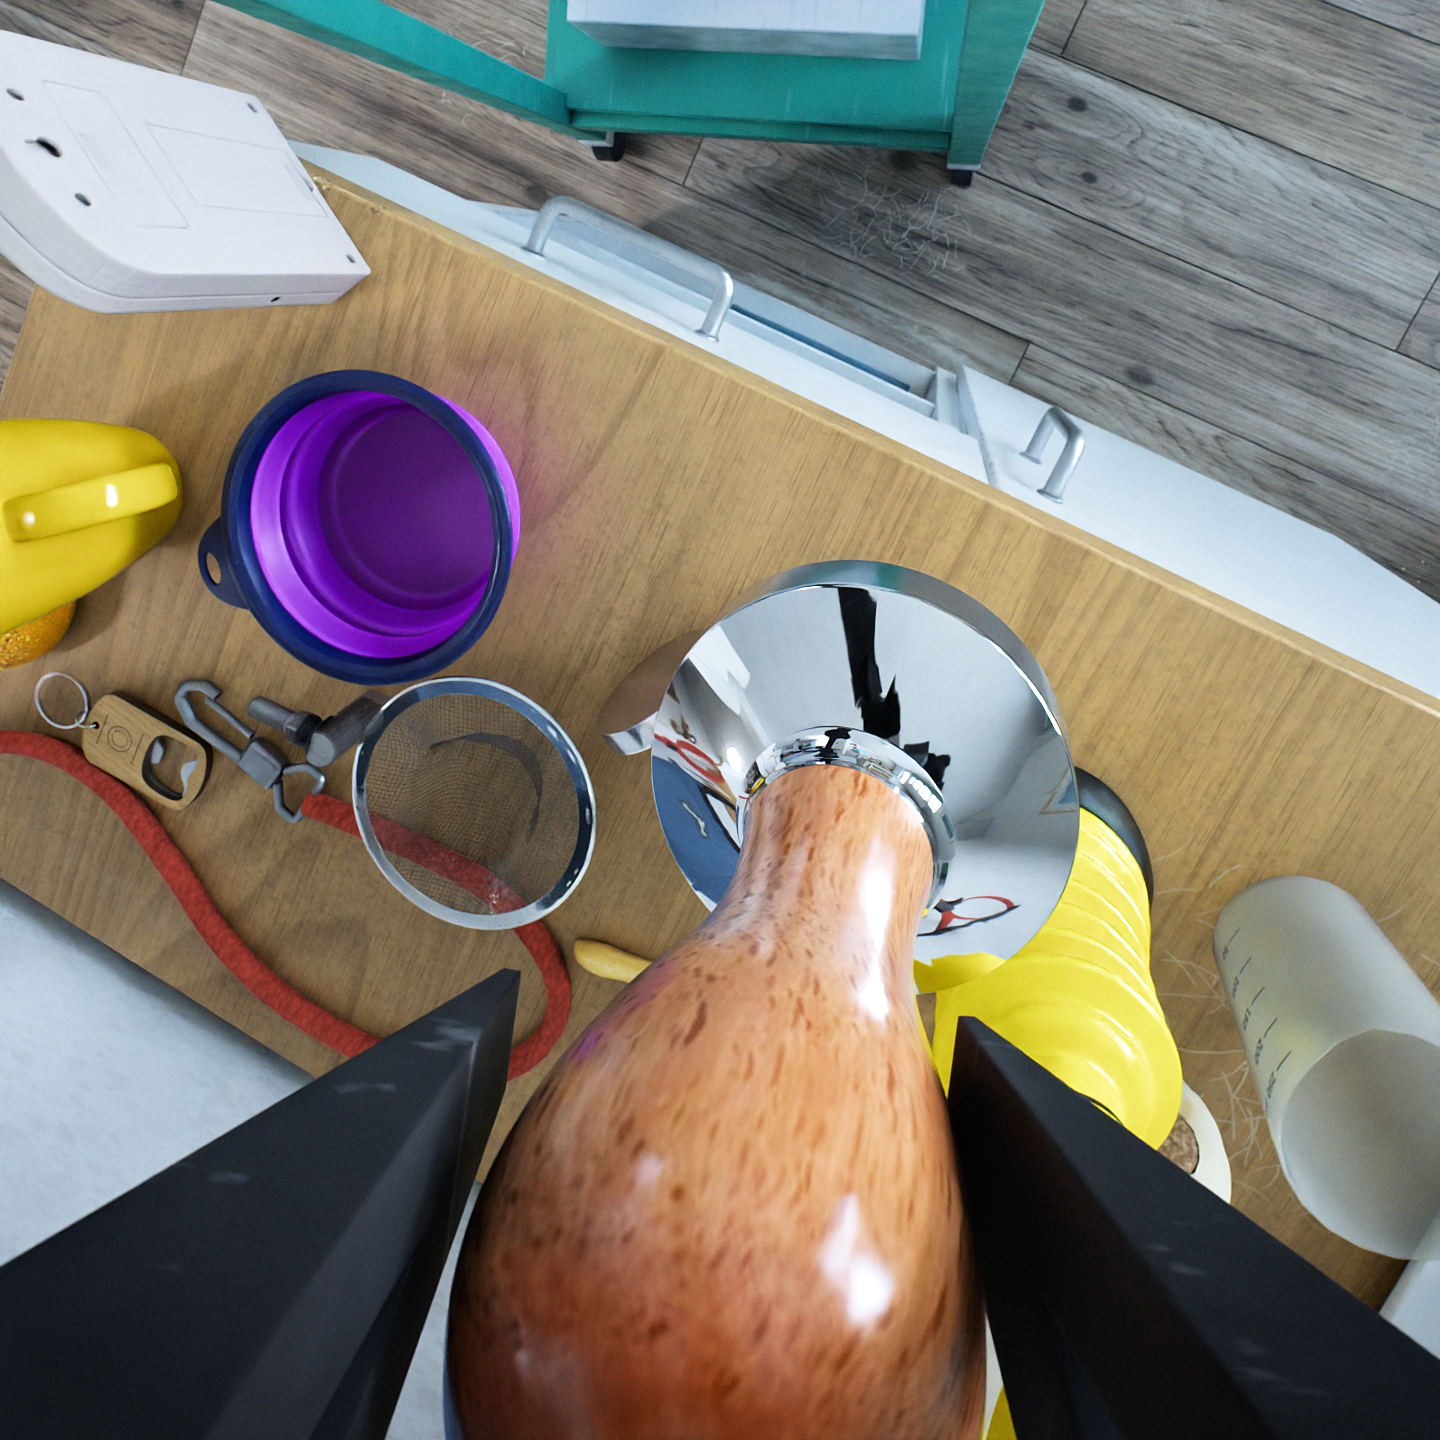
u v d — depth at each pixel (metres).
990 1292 0.068
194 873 0.462
